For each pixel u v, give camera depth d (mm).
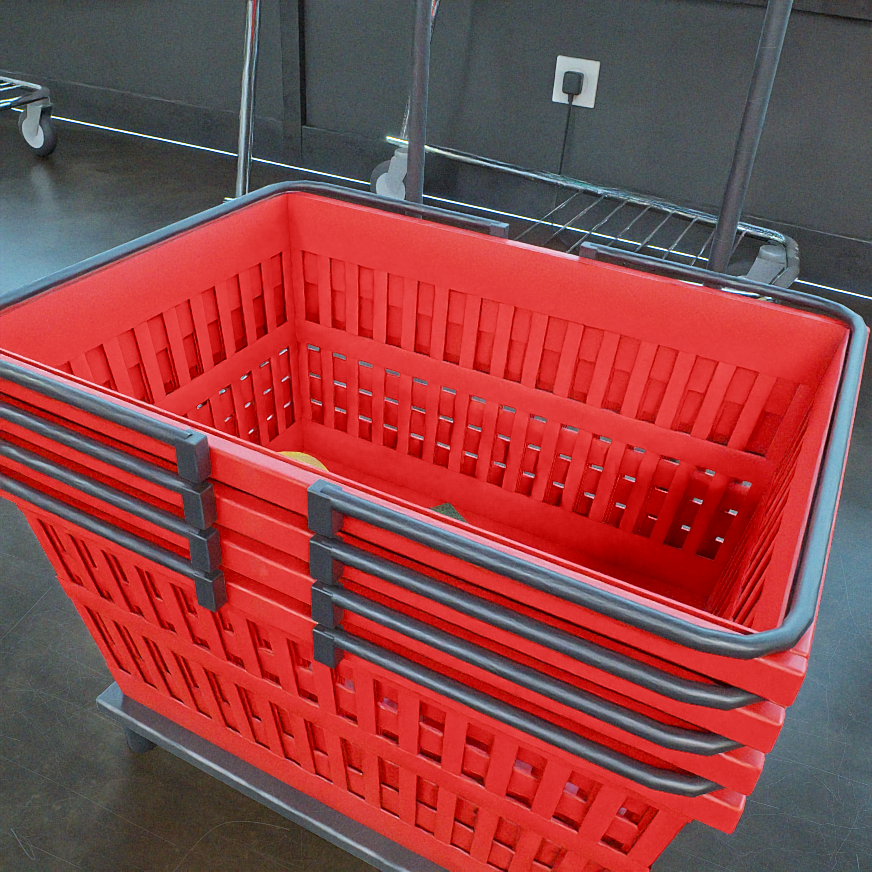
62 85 2180
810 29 1369
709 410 575
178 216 1648
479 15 1614
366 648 373
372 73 1777
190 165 1935
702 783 325
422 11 584
